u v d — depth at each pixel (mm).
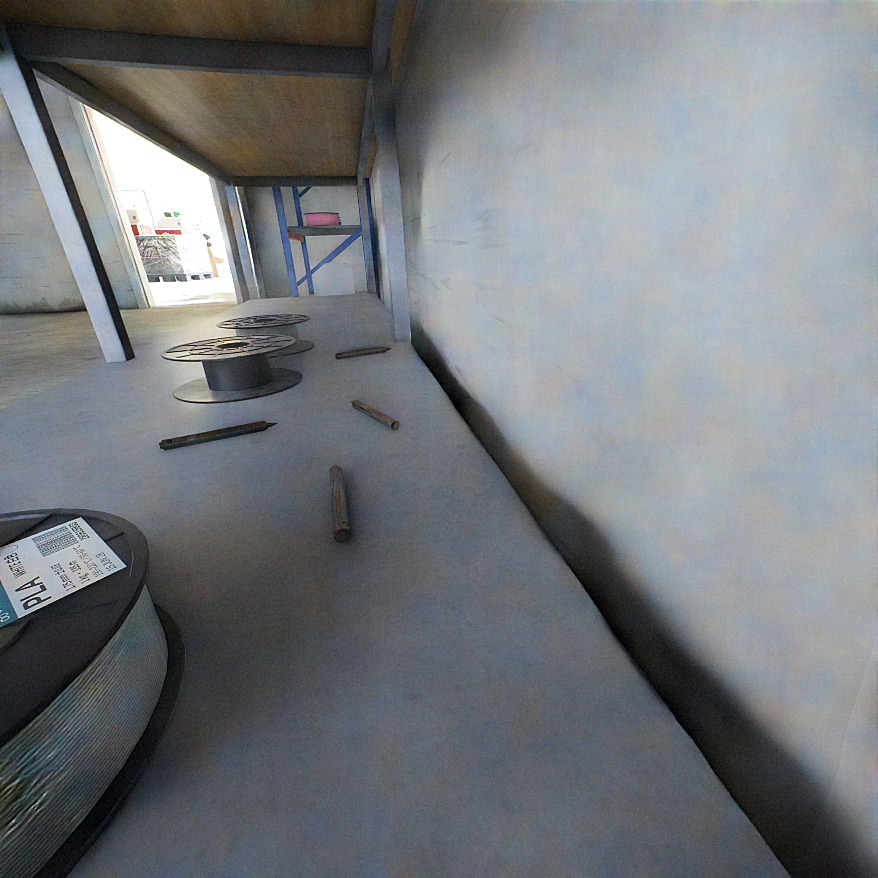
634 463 291
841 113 154
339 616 252
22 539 224
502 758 180
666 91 230
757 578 208
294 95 1048
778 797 214
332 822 163
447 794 169
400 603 260
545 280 392
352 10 700
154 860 157
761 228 186
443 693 207
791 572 190
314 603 263
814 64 161
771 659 206
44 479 432
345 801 169
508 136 440
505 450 567
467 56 540
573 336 353
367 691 209
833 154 157
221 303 4188
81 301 3840
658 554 278
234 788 175
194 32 755
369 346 990
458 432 500
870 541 159
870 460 156
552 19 334
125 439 520
